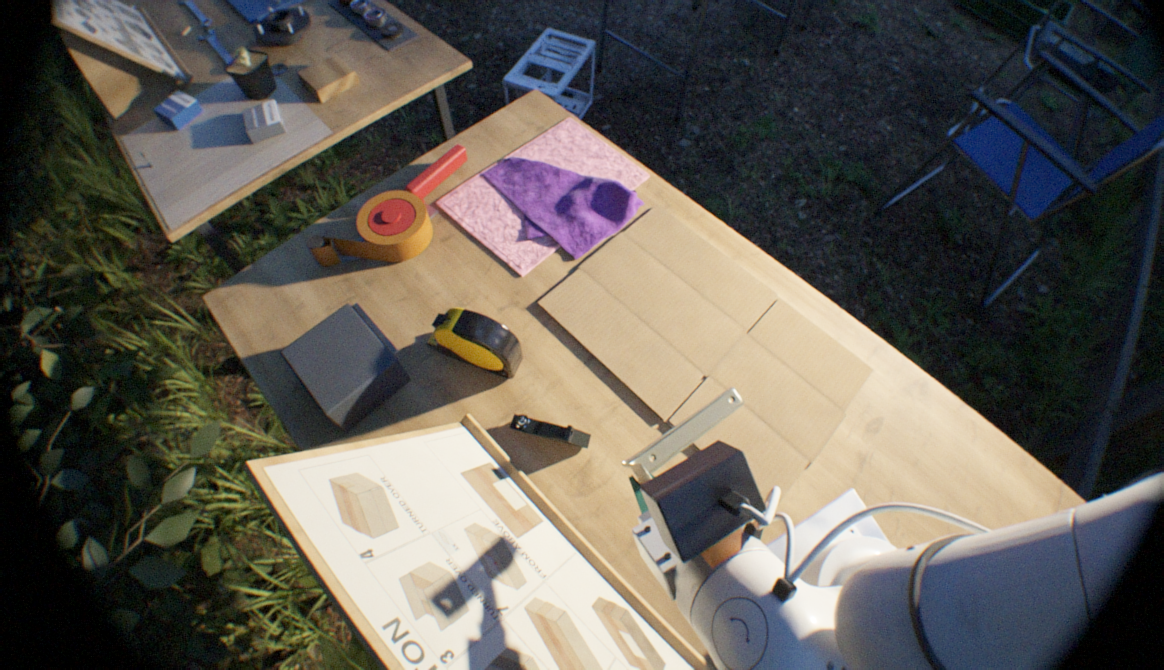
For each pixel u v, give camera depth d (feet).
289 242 2.783
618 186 2.939
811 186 6.513
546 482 2.195
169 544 1.772
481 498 1.883
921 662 0.718
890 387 2.500
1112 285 5.485
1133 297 4.470
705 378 2.473
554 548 1.912
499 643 1.351
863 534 2.084
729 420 2.355
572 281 2.711
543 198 2.992
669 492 1.044
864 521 2.113
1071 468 3.712
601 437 2.310
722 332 2.595
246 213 5.776
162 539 1.750
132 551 2.869
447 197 2.987
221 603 3.396
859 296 5.731
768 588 1.025
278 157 3.113
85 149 5.838
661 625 1.853
